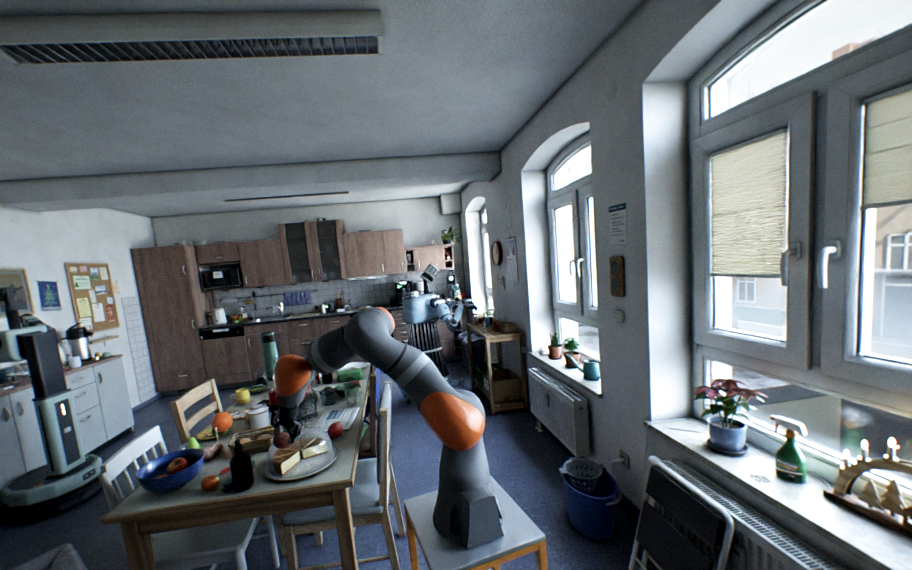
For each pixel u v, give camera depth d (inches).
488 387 148.10
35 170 119.39
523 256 132.57
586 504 75.33
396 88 86.89
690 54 60.78
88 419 135.14
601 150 80.33
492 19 65.05
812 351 51.61
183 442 75.40
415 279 234.01
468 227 218.03
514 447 115.84
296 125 102.85
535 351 133.74
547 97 99.62
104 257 174.57
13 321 102.03
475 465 46.30
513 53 76.54
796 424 50.91
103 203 139.40
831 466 50.78
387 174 141.23
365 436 93.76
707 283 66.69
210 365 202.75
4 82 70.37
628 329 77.50
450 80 85.45
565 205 116.55
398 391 178.13
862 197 44.17
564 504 87.56
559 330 130.59
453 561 41.87
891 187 41.71
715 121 62.59
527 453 111.63
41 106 80.32
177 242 215.68
